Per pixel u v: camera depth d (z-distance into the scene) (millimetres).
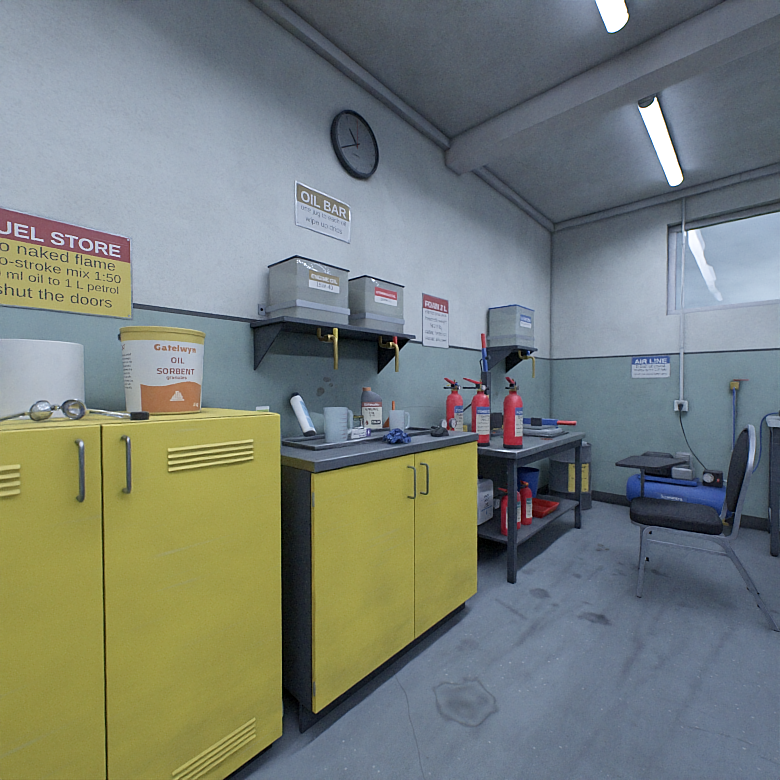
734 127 2559
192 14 1489
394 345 1898
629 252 3670
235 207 1621
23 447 772
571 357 4031
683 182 3251
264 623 1162
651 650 1693
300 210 1848
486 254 3149
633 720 1339
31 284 1163
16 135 1138
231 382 1617
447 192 2739
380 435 1836
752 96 2285
